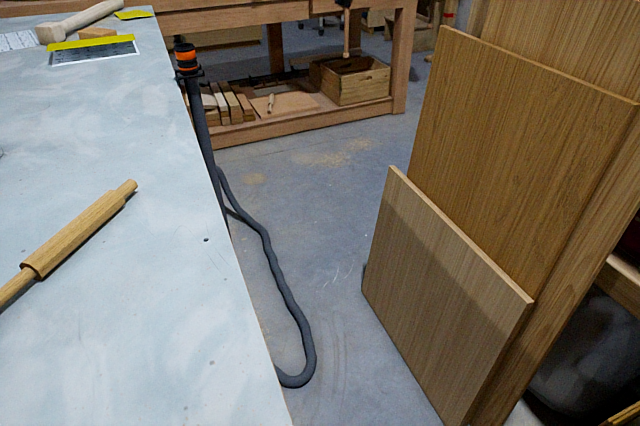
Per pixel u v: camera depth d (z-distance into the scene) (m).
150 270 0.524
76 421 0.375
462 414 1.140
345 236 1.903
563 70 0.765
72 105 0.933
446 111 1.058
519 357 0.993
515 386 1.022
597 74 0.708
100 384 0.403
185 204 0.633
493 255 0.984
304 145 2.583
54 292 0.497
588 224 0.770
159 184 0.677
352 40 3.221
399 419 1.245
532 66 0.803
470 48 0.947
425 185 1.194
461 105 1.004
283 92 2.893
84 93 0.987
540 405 1.274
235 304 0.479
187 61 0.997
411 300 1.305
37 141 0.799
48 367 0.418
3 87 1.024
